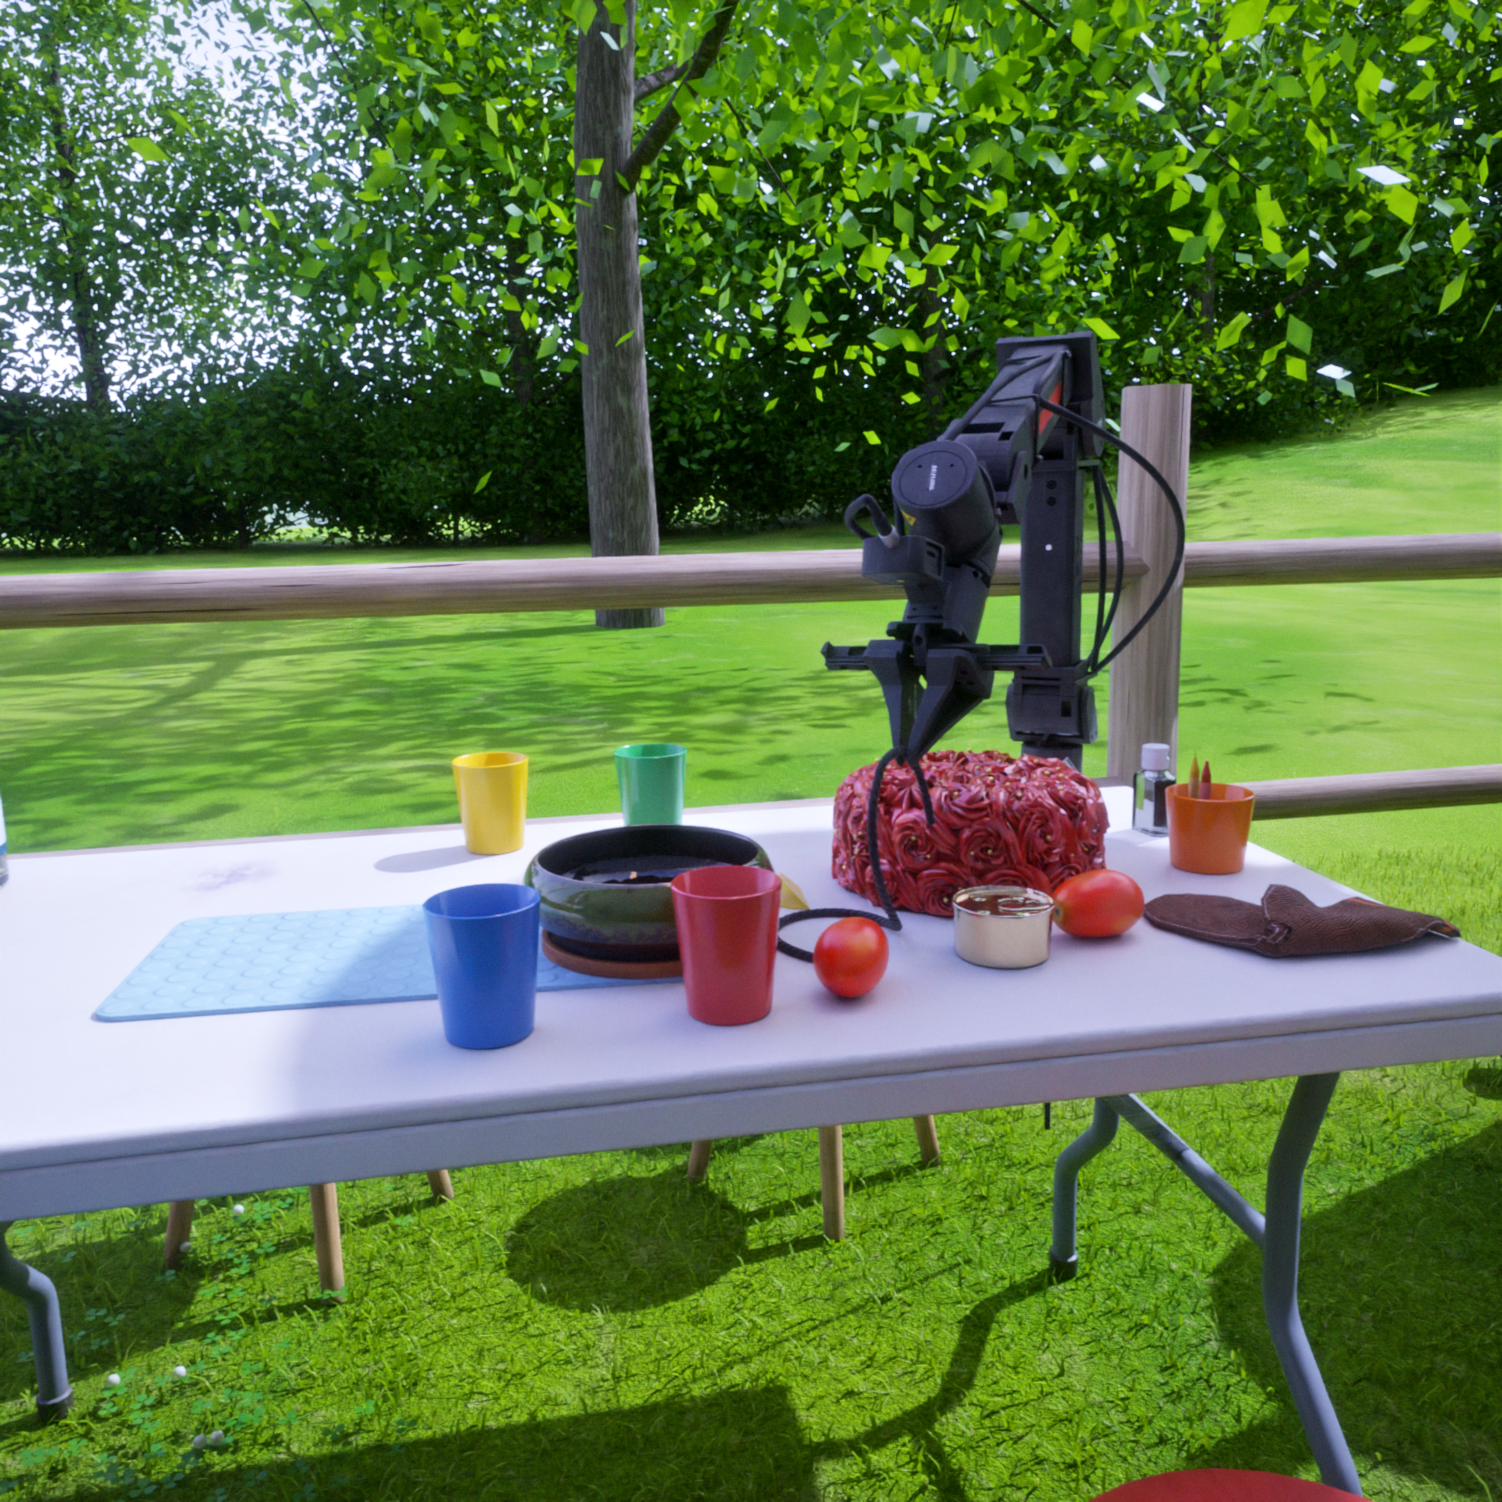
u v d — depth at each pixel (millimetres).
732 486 26983
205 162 25359
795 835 1248
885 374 30316
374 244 21681
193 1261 1517
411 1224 1580
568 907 866
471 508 23887
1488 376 36601
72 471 22478
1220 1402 1251
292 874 1153
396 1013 835
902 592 2039
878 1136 1771
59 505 23995
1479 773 2306
